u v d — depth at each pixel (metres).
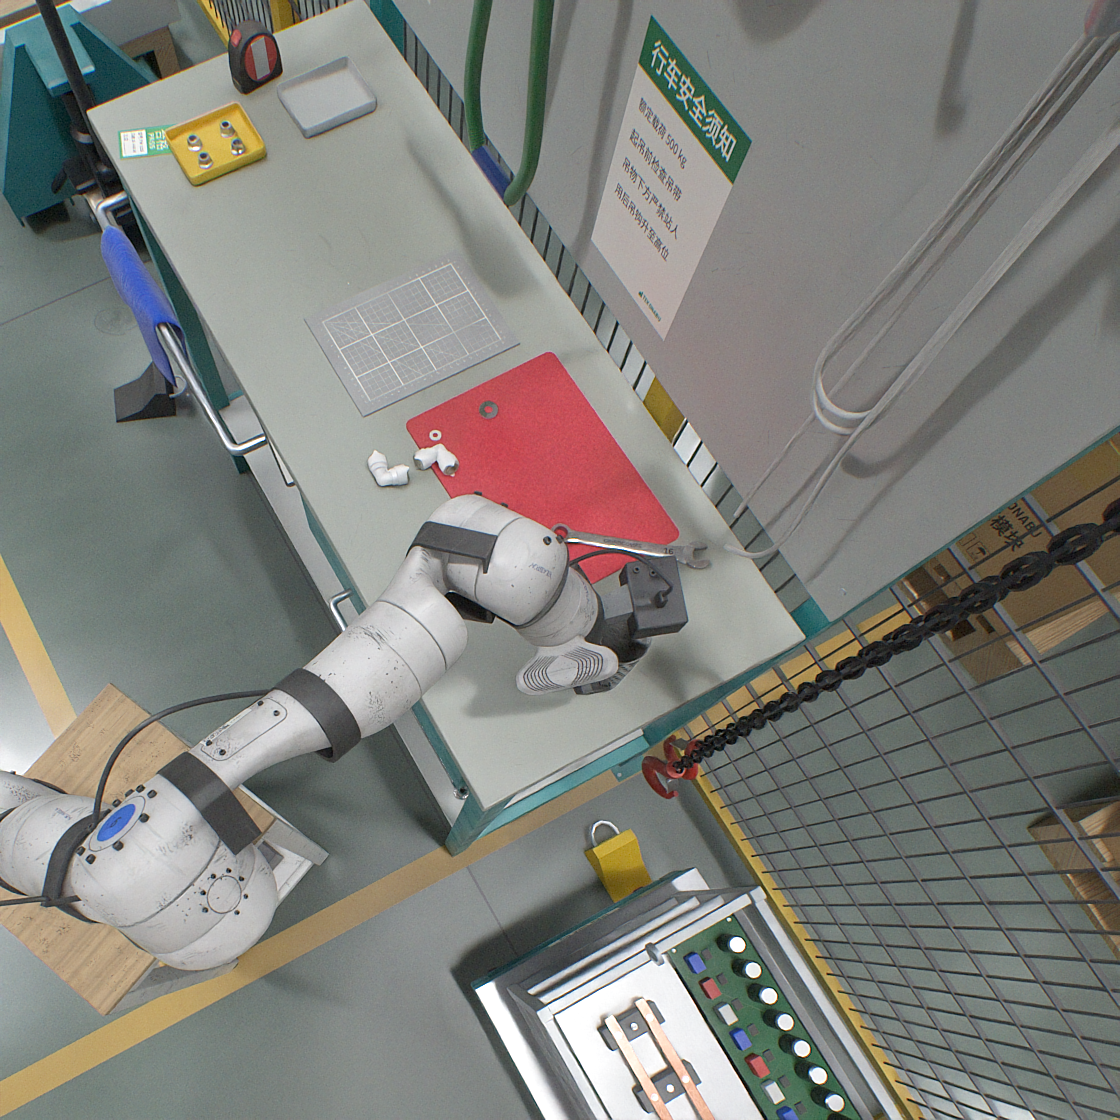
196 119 1.085
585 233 0.943
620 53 0.758
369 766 1.821
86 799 0.600
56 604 1.912
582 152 0.878
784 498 0.853
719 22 0.647
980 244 0.548
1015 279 0.538
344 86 1.112
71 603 1.912
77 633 1.895
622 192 0.850
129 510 1.965
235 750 0.446
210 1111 1.663
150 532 1.951
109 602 1.912
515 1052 1.412
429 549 0.524
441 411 0.998
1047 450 0.575
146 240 1.298
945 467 0.657
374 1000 1.710
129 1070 1.681
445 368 1.013
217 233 1.063
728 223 0.740
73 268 2.119
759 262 0.729
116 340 2.070
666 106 0.738
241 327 1.031
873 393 0.686
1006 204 0.521
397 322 1.028
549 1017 1.092
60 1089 1.674
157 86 1.117
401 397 1.004
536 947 1.568
